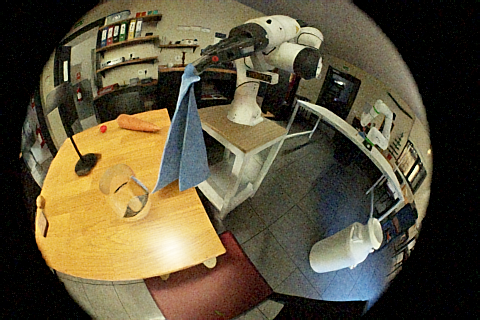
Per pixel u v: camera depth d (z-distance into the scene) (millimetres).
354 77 1492
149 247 161
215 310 212
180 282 285
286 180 1376
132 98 738
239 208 1047
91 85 1544
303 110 3136
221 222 931
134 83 1104
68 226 98
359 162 1993
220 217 921
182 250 173
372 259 446
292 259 723
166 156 198
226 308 224
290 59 216
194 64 155
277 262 711
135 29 658
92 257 93
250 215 1008
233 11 1019
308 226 954
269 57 255
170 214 218
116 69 980
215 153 1539
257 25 135
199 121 249
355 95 1766
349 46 776
